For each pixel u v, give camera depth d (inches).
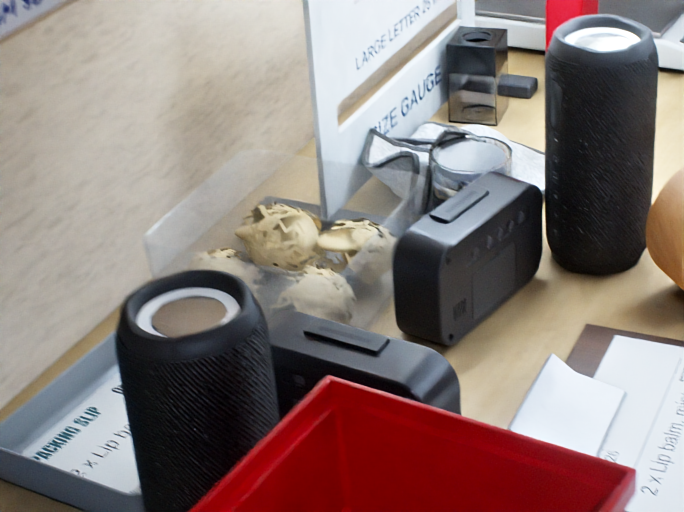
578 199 38.81
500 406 35.23
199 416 26.87
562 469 24.94
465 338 37.96
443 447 26.09
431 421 26.23
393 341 32.24
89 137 38.17
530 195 38.59
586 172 38.26
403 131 47.22
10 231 35.93
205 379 26.50
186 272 28.36
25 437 35.01
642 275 40.06
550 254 41.44
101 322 40.00
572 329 37.96
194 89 42.36
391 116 46.08
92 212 38.91
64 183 37.56
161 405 26.86
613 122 37.38
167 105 41.23
